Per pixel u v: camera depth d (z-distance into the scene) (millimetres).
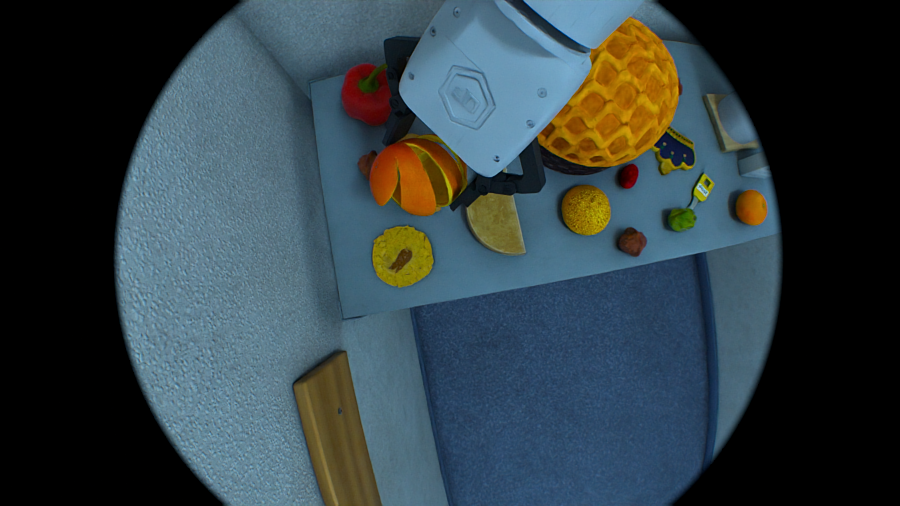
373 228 434
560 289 1292
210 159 250
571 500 1261
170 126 199
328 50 410
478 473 1271
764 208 378
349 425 407
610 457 1265
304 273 406
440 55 170
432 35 166
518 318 1291
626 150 331
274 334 310
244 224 291
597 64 283
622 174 418
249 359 261
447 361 1289
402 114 240
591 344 1283
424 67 182
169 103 195
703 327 1278
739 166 428
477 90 174
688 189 431
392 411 700
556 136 340
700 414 1264
